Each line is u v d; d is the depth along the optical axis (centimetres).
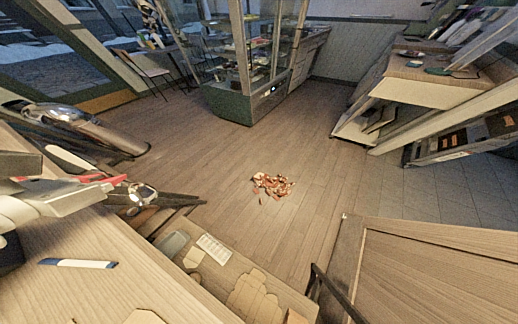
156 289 19.5
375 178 123.2
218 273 69.9
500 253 33.4
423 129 94.3
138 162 135.5
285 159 137.7
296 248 88.6
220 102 145.6
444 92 76.5
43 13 122.9
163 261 22.8
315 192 114.2
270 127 172.0
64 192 14.4
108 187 18.4
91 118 97.7
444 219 100.0
